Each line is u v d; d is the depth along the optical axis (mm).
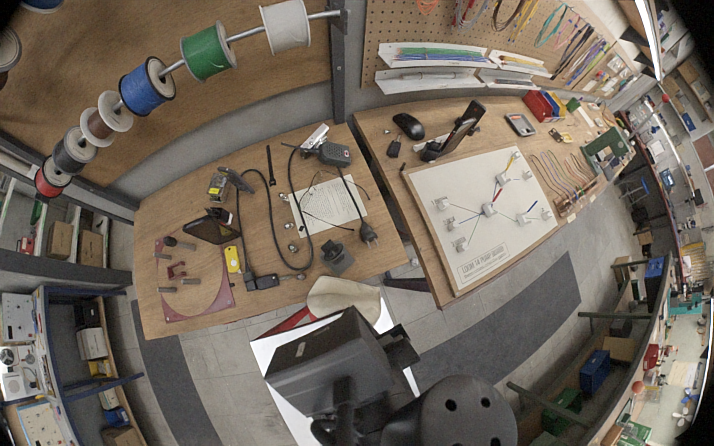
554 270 1249
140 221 495
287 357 103
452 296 443
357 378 92
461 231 470
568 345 1047
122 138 287
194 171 540
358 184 521
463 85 475
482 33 345
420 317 1198
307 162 539
